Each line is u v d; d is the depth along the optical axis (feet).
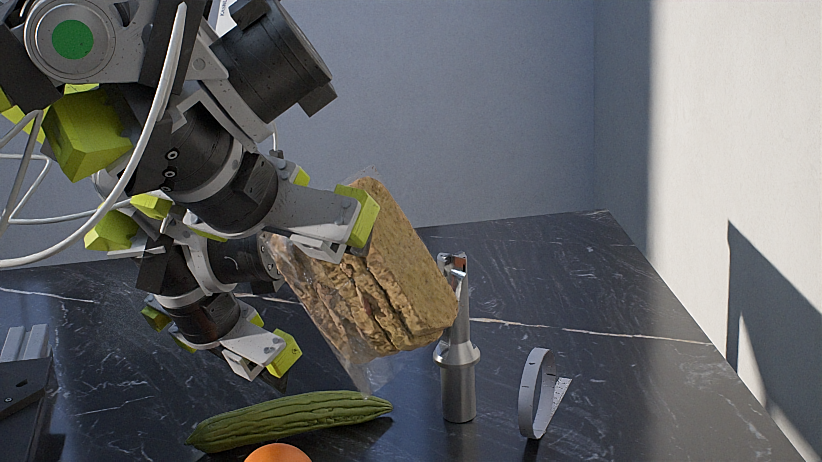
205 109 2.357
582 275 5.009
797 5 4.705
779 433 3.882
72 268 5.348
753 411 4.007
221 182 2.427
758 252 5.331
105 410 4.234
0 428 3.858
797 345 5.022
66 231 7.594
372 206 2.559
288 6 7.288
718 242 5.802
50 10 2.155
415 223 7.869
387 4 7.358
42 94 2.226
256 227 2.576
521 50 7.562
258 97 2.320
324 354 4.516
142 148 2.047
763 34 5.047
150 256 3.348
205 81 2.271
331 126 7.576
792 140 4.872
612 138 7.402
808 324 4.896
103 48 2.192
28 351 4.365
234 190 2.454
